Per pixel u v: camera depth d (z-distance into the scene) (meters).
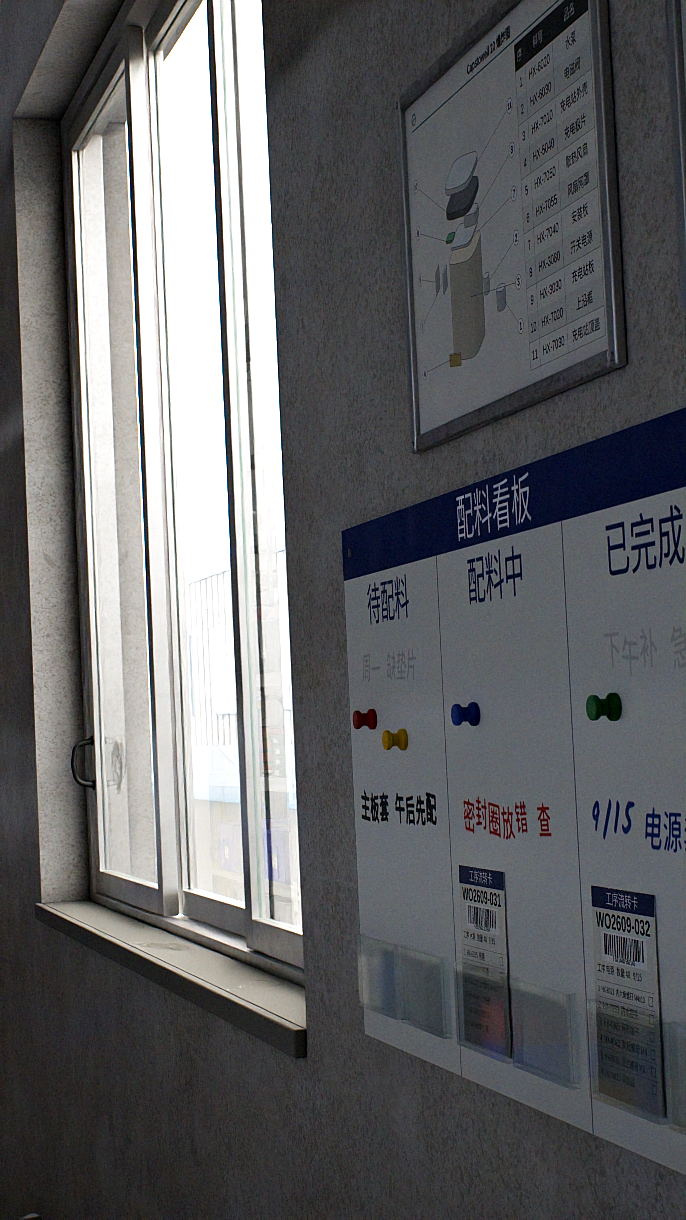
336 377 2.103
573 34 1.495
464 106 1.714
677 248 1.353
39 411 4.260
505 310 1.639
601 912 1.467
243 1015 2.499
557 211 1.532
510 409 1.621
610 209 1.434
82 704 4.245
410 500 1.889
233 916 3.203
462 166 1.723
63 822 4.218
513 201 1.616
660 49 1.369
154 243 3.633
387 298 1.937
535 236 1.575
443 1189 1.854
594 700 1.425
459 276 1.737
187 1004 2.876
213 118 3.039
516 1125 1.676
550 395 1.553
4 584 4.608
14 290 4.325
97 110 3.978
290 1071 2.353
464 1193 1.801
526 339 1.598
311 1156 2.277
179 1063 2.939
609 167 1.436
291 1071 2.349
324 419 2.148
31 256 4.277
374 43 1.953
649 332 1.397
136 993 3.237
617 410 1.450
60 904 4.131
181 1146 2.942
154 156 3.636
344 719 2.109
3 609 4.636
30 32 4.013
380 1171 2.034
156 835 3.591
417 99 1.827
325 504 2.154
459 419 1.732
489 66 1.657
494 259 1.658
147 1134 3.183
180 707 3.584
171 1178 3.016
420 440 1.830
